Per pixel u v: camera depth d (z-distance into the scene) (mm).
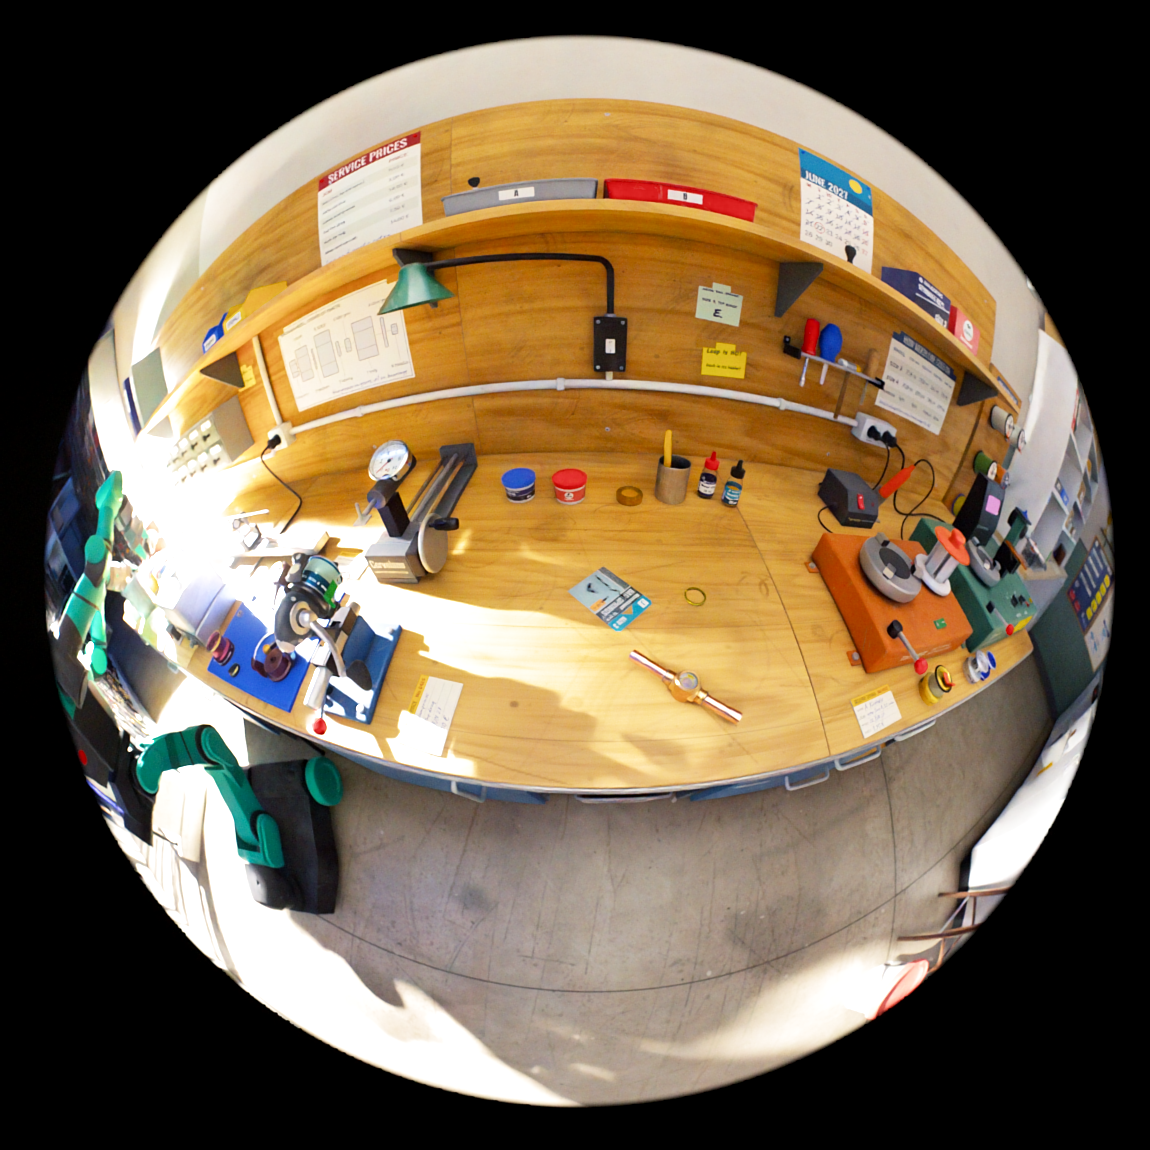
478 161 248
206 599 353
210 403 507
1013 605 267
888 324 389
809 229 293
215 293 247
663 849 831
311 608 267
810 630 396
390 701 339
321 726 269
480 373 611
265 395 558
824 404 593
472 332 543
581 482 570
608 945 579
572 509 590
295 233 251
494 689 357
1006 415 306
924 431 556
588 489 636
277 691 323
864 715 295
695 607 434
